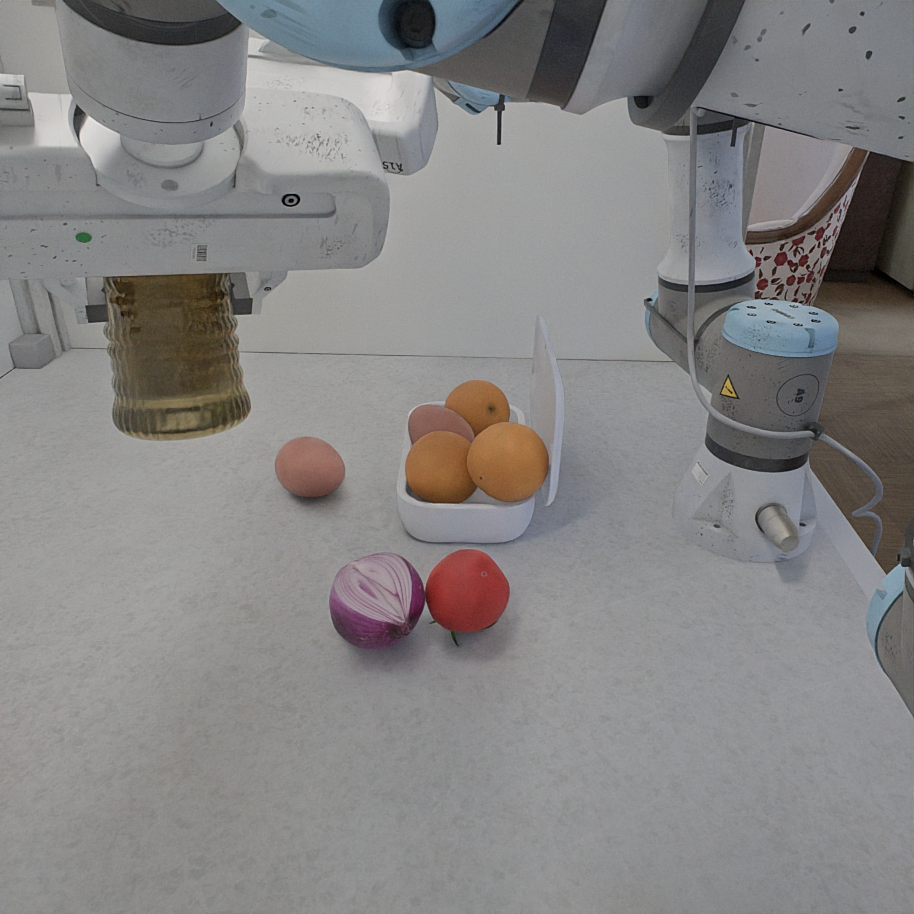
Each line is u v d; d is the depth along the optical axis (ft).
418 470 2.256
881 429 8.169
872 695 1.787
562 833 1.468
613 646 1.918
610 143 3.165
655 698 1.770
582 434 2.931
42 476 2.602
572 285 3.442
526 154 3.193
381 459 2.738
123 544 2.267
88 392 3.203
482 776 1.578
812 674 1.843
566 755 1.627
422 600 1.858
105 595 2.063
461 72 0.474
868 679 1.832
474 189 3.263
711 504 2.263
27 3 2.986
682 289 2.351
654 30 0.431
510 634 1.951
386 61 0.386
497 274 3.428
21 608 2.012
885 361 9.890
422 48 0.416
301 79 1.633
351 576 1.904
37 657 1.857
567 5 0.414
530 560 2.226
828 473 7.328
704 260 2.305
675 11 0.425
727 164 2.183
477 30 0.411
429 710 1.729
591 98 0.470
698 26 0.426
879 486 2.163
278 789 1.544
